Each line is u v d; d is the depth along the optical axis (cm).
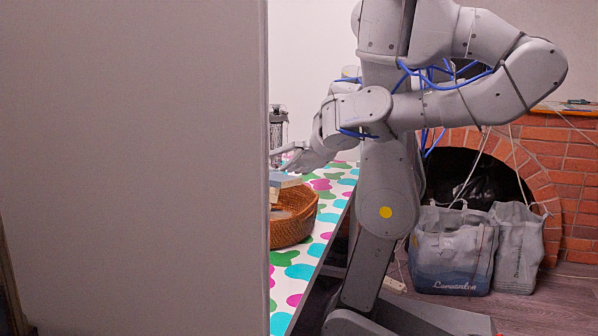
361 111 86.9
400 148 104.8
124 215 77.9
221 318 78.6
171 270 78.6
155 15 64.5
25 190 83.3
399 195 108.3
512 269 216.8
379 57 83.7
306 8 172.9
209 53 63.8
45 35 71.2
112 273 83.2
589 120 224.3
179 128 69.1
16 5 71.1
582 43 233.2
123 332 87.3
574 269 242.5
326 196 153.5
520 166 231.4
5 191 84.9
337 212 142.0
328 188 160.1
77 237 83.0
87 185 78.3
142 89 68.9
